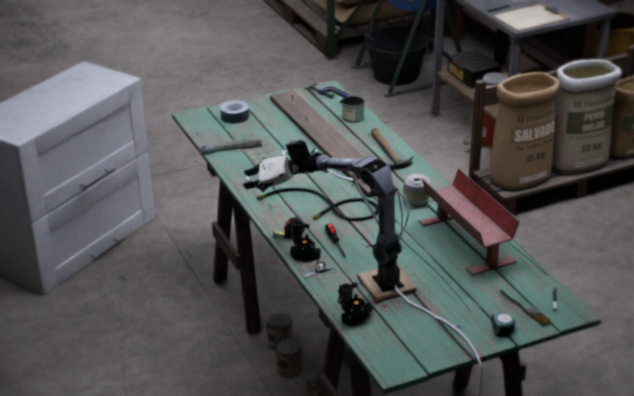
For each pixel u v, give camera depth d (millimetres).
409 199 4243
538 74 5485
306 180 4428
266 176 3893
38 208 4889
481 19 7174
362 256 3976
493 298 3762
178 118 4883
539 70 6218
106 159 5180
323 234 4098
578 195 5733
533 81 5505
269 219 4187
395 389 3401
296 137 4730
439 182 4407
